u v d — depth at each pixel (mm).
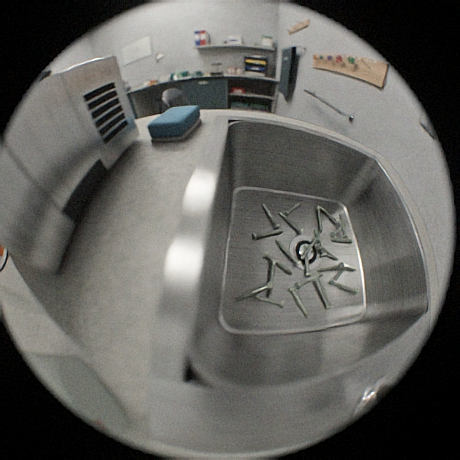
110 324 79
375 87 142
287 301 235
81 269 100
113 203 138
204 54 1158
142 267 104
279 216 325
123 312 86
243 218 325
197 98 1486
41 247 68
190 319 85
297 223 315
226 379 69
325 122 557
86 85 65
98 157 132
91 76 62
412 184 146
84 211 136
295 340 161
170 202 134
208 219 122
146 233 119
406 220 127
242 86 1601
